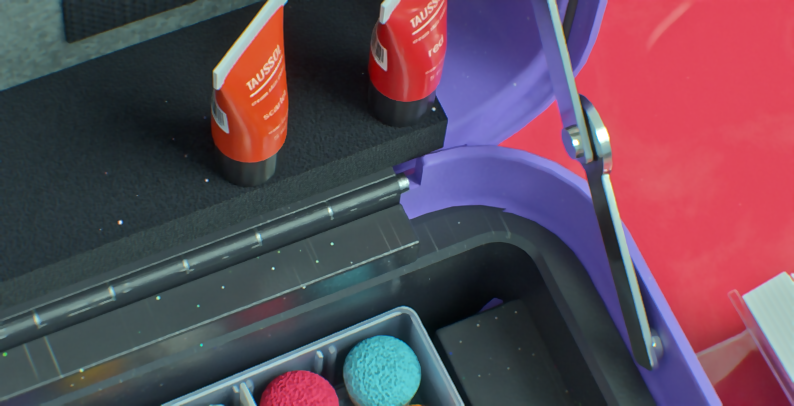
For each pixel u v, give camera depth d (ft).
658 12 2.218
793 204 2.126
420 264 1.780
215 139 1.636
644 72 2.184
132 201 1.666
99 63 1.720
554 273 1.780
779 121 2.168
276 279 1.720
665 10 2.220
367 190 1.737
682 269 2.085
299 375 1.791
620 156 2.138
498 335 1.847
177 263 1.697
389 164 1.743
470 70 1.777
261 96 1.564
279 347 1.799
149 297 1.706
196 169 1.682
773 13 2.227
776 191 2.132
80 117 1.697
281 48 1.567
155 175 1.678
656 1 2.224
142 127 1.696
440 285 1.834
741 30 2.215
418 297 1.836
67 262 1.646
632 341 1.725
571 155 1.668
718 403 1.661
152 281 1.692
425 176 1.752
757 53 2.203
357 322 1.826
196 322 1.698
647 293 1.702
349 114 1.714
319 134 1.704
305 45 1.740
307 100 1.717
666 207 2.115
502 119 1.782
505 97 1.760
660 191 2.123
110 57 1.723
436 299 1.859
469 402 1.820
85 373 1.681
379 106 1.696
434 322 1.905
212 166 1.685
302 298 1.738
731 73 2.190
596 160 1.658
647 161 2.137
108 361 1.681
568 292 1.773
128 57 1.724
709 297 2.074
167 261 1.697
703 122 2.162
